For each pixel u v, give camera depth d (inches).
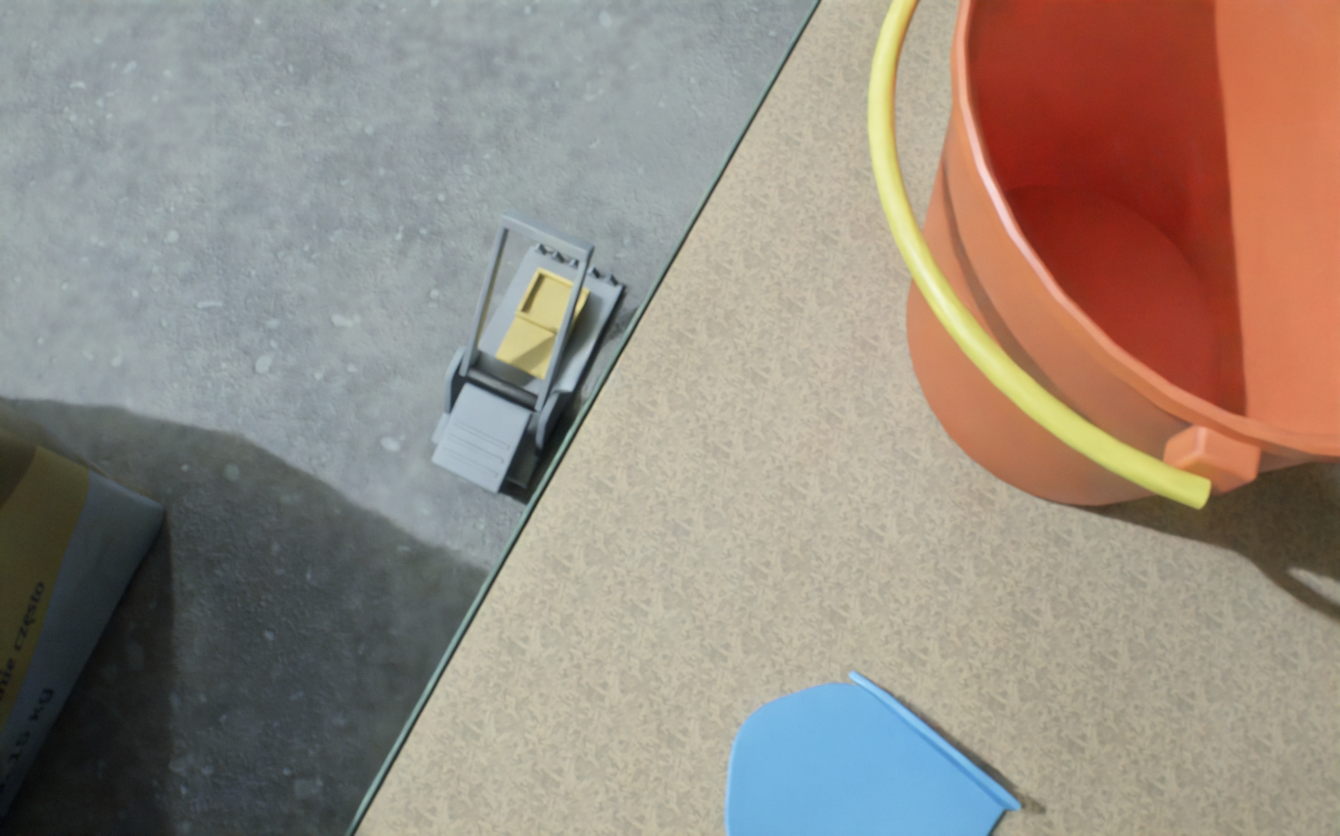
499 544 17.64
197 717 16.65
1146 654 12.30
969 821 11.60
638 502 12.69
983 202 8.33
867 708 11.95
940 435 13.04
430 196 19.53
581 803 11.65
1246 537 12.75
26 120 19.84
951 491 12.83
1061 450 10.56
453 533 17.68
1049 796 11.79
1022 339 9.24
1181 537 12.73
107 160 19.61
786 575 12.48
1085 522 12.76
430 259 19.15
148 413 18.14
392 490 17.86
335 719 16.72
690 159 19.91
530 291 18.48
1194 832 11.69
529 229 16.23
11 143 19.68
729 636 12.25
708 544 12.56
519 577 12.39
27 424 14.28
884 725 11.89
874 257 13.74
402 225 19.34
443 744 11.80
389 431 18.17
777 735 11.83
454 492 17.88
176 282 18.89
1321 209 11.57
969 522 12.72
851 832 11.54
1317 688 12.21
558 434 18.24
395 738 16.66
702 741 11.89
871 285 13.62
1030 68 11.67
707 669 12.13
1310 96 11.14
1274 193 12.11
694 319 13.41
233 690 16.80
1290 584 12.59
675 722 11.94
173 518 17.61
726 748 11.87
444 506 17.81
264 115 19.97
